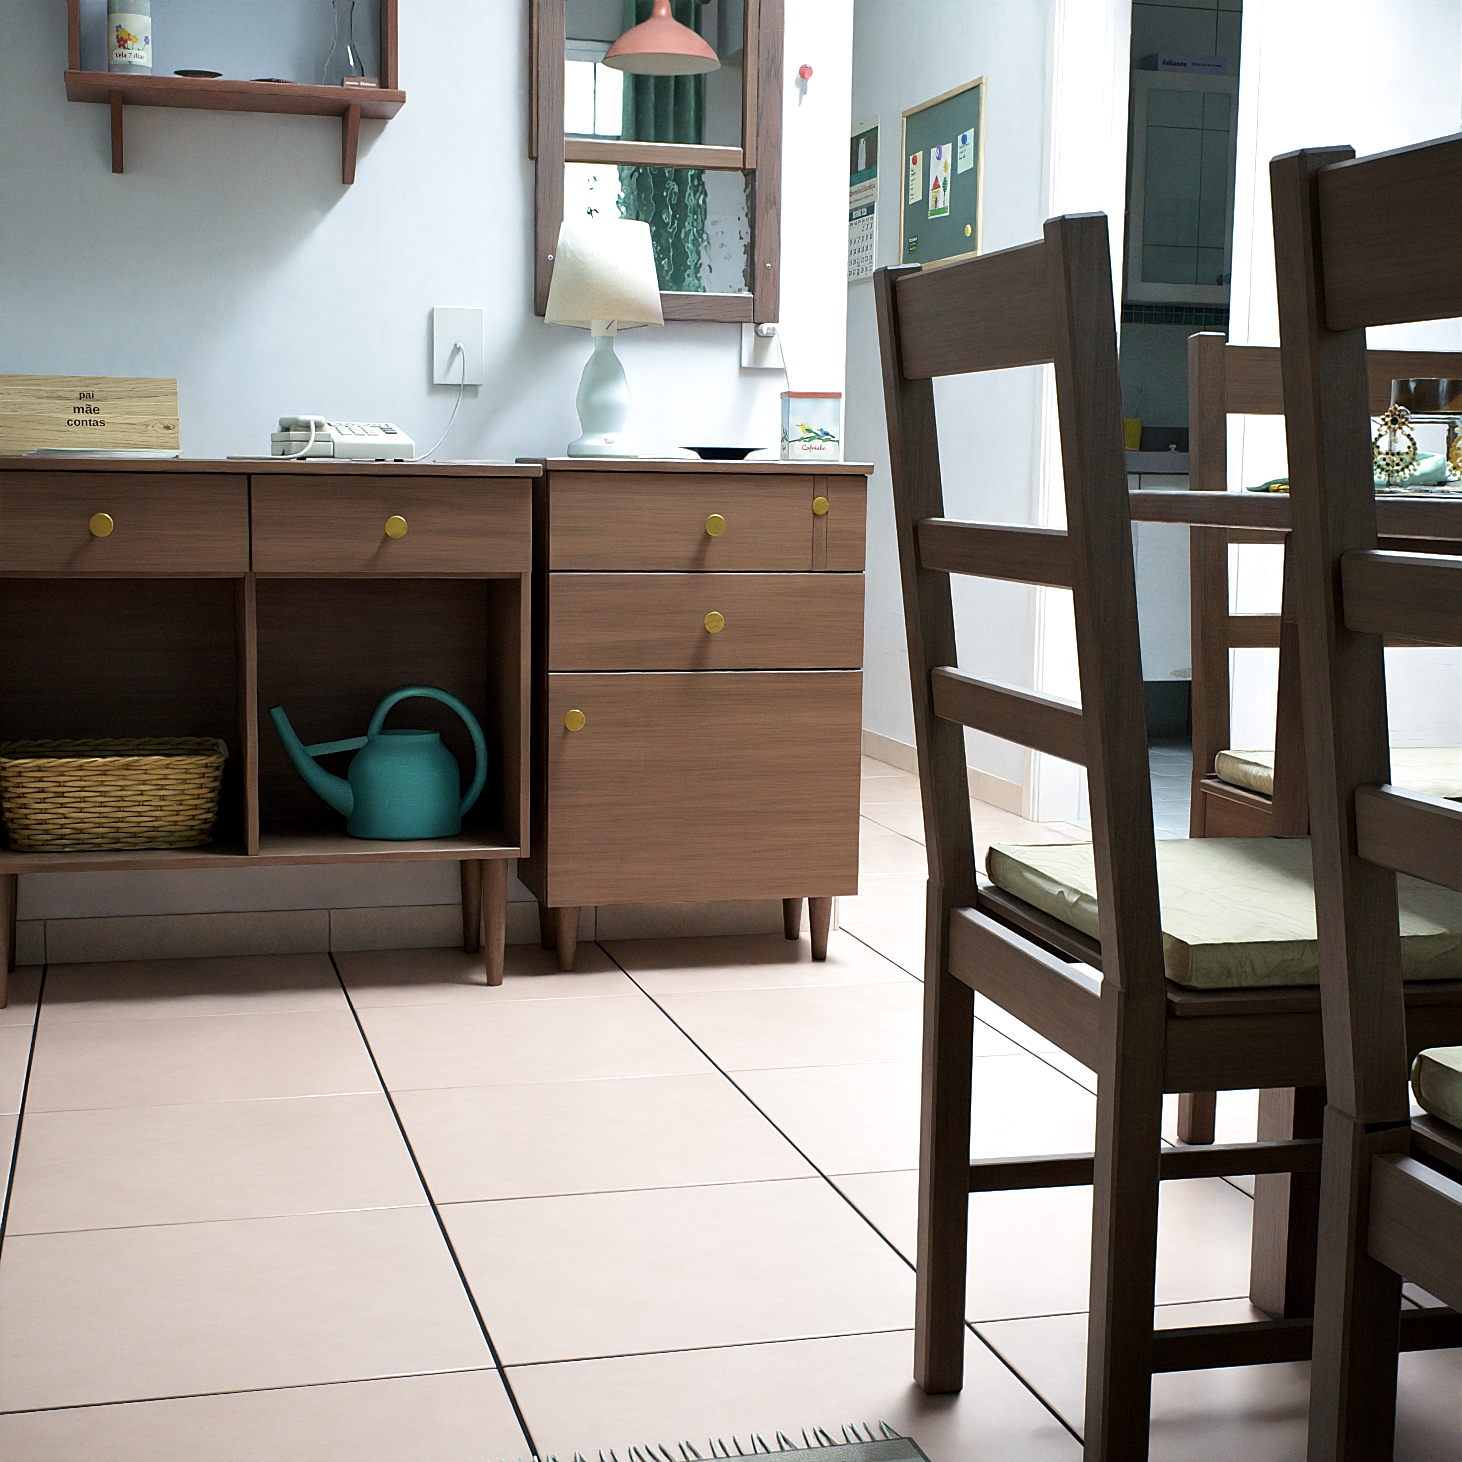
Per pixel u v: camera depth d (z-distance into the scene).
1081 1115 2.669
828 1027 3.074
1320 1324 1.190
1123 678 1.410
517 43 3.408
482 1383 1.863
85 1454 1.718
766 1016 3.131
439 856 3.208
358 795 3.283
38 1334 1.952
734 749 3.365
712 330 3.545
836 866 3.433
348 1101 2.681
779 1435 1.764
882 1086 2.782
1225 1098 2.754
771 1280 2.110
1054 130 4.749
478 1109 2.656
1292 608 1.960
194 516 3.040
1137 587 6.007
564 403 3.497
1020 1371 1.904
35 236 3.258
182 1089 2.724
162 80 3.116
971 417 5.268
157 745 3.351
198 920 3.438
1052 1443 1.765
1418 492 1.712
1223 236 6.281
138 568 3.029
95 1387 1.843
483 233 3.430
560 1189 2.366
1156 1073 1.451
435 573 3.156
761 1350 1.942
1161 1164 1.889
